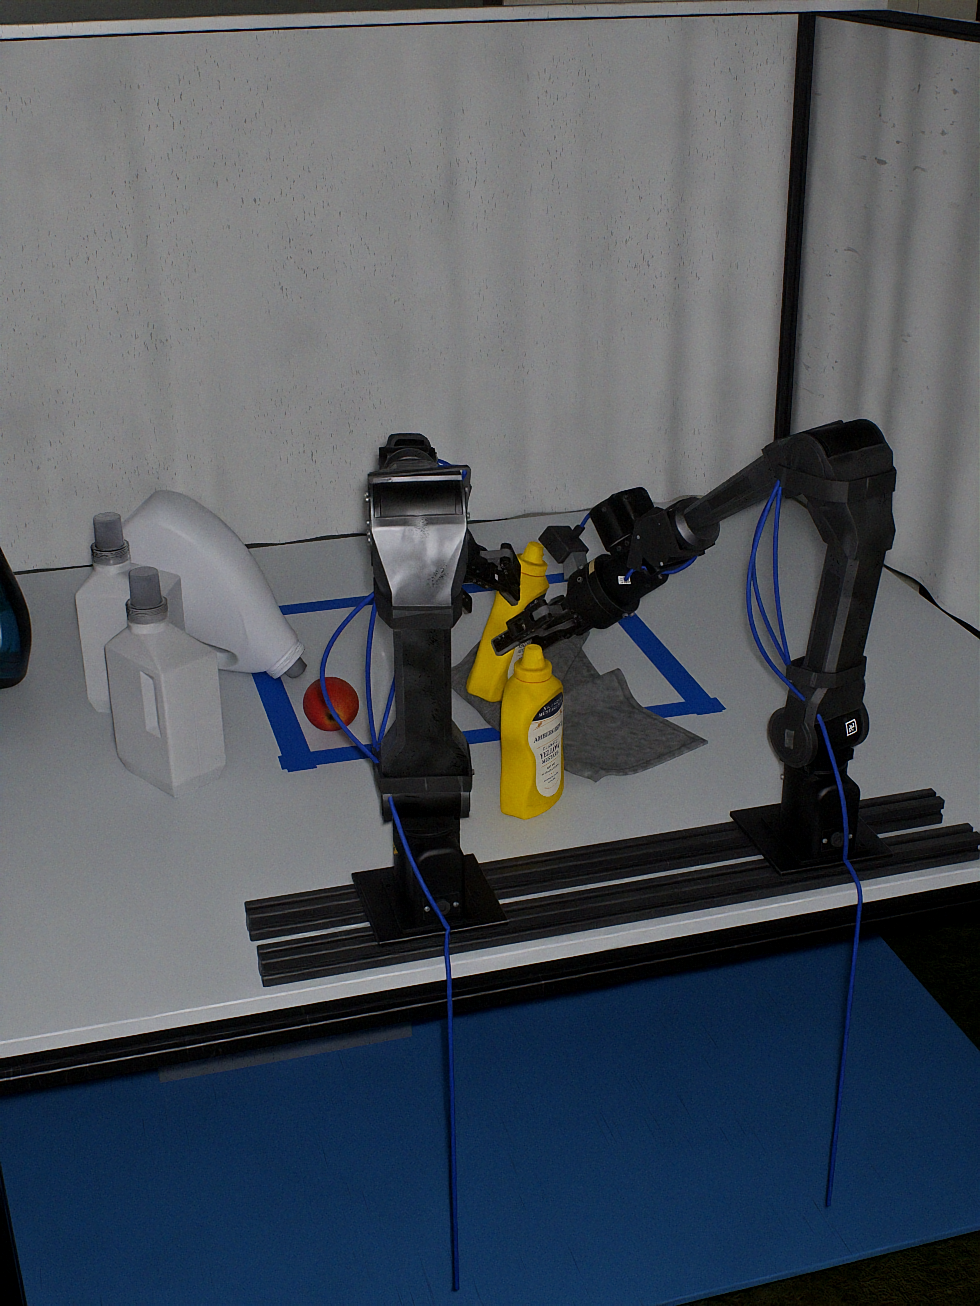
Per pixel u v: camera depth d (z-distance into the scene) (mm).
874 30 2343
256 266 2418
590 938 1632
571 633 1966
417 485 1426
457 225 2481
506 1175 2153
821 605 1604
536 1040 2404
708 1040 2400
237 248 2406
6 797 1889
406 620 1426
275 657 2122
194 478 2528
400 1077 2332
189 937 1637
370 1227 2071
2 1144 2210
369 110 2375
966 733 2009
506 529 2645
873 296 2435
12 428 2418
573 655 2184
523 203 2501
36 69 2229
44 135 2266
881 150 2359
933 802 1803
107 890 1714
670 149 2520
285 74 2324
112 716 2069
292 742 2003
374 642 2262
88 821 1840
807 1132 2221
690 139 2533
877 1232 2054
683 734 2006
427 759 1533
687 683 2139
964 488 2258
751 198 2596
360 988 1577
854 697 1661
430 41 2357
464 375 2581
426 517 1412
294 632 2148
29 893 1710
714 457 2757
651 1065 2351
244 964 1596
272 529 2590
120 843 1798
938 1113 2251
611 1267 2007
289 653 2130
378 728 2035
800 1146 2197
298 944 1574
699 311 2653
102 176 2310
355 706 2007
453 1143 1622
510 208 2493
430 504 1415
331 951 1565
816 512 1558
